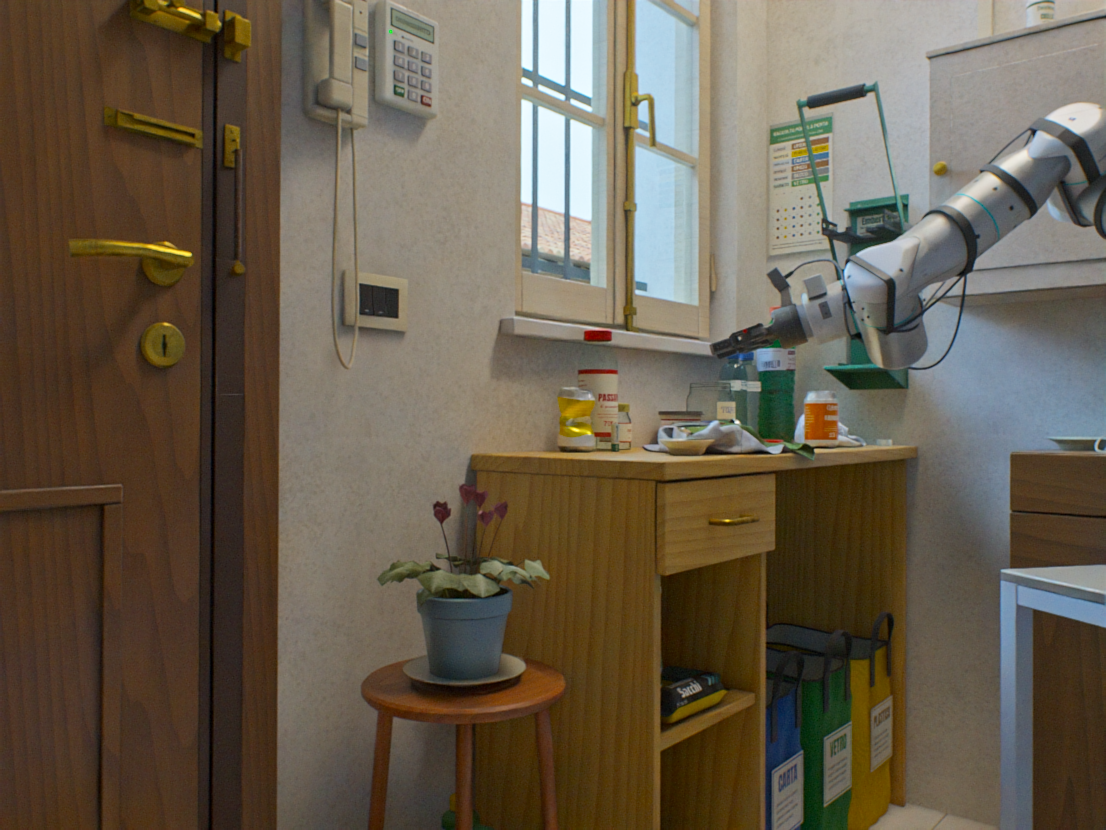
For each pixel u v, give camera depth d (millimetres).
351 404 1329
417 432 1428
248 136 1185
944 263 1446
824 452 1694
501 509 1265
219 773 1151
